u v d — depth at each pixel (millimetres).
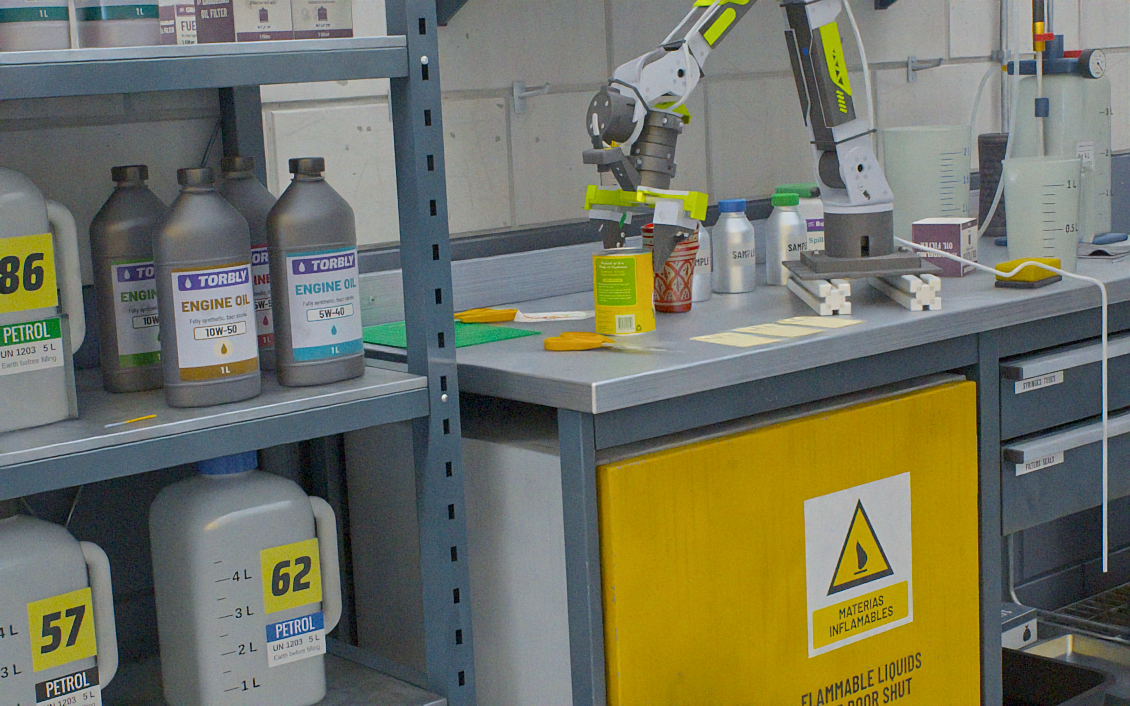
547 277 2750
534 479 2187
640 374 2081
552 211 2784
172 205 1990
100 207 2317
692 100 2946
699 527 2186
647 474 2124
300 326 2091
